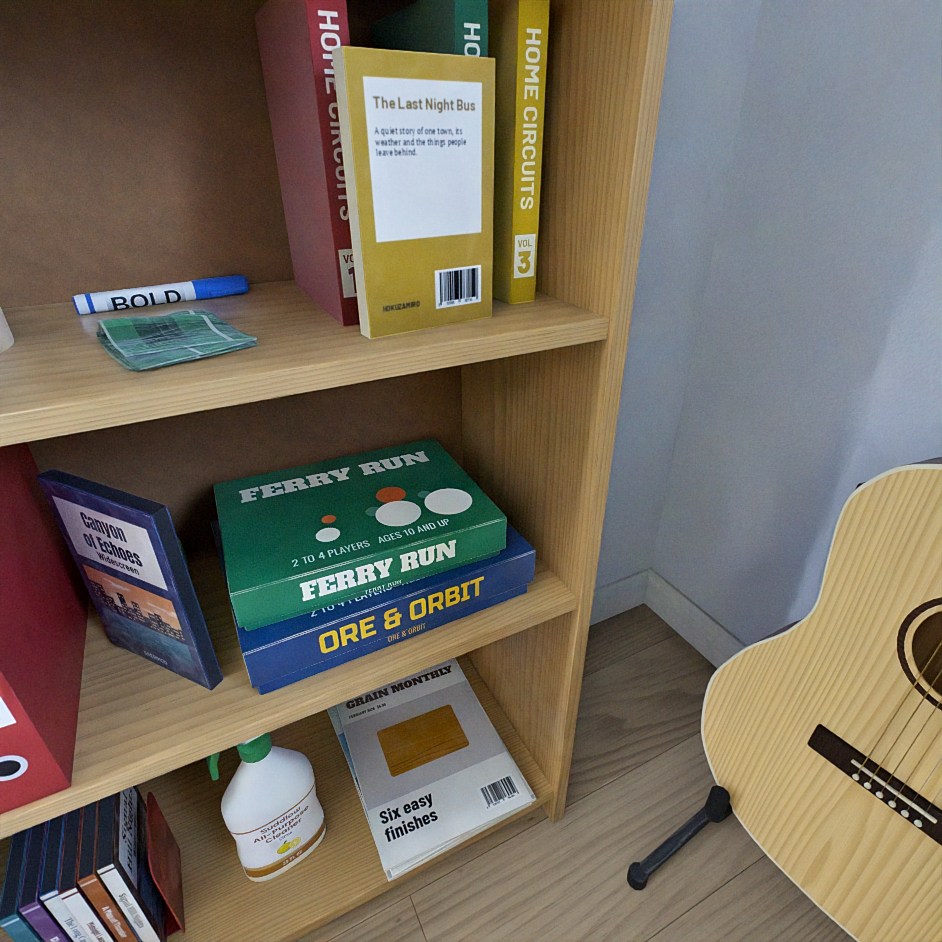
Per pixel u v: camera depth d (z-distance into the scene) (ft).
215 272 1.842
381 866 2.322
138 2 1.485
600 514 1.832
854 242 2.279
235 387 1.152
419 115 1.203
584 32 1.359
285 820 2.170
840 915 1.944
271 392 1.190
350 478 2.029
